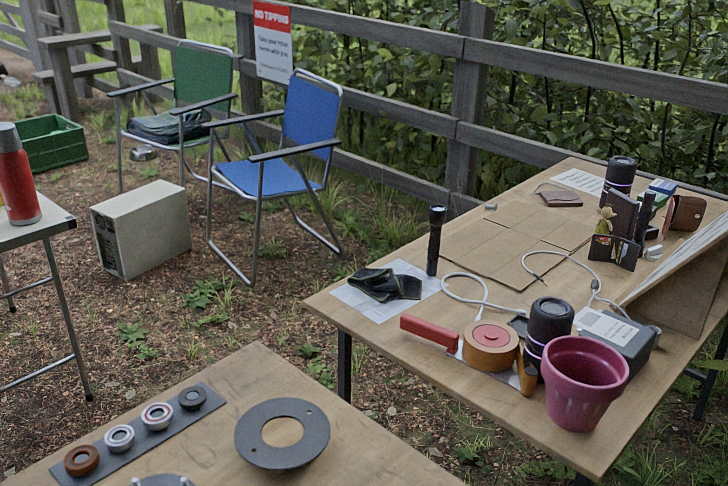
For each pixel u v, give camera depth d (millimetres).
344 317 1396
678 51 2954
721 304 1473
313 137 2923
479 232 1744
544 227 1779
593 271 1590
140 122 3316
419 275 1555
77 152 4093
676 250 1625
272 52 3412
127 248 2838
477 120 2747
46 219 1900
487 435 2118
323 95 2837
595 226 1808
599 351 1140
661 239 1748
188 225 3106
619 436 1106
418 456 1056
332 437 1089
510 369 1249
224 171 2968
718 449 1993
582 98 3566
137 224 2845
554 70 2357
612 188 1730
